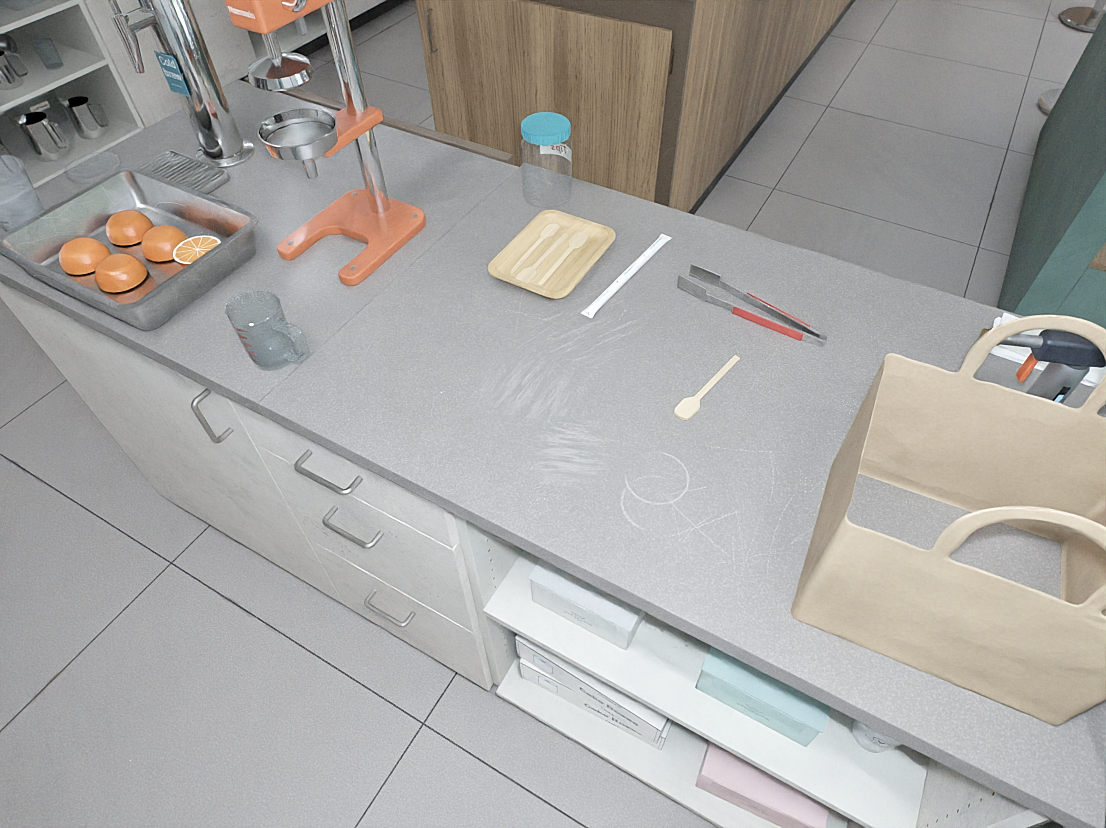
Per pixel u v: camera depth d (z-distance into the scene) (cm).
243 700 158.2
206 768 149.2
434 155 136.9
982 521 53.9
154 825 142.4
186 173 132.1
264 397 96.7
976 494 82.5
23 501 192.2
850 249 264.0
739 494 86.4
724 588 78.4
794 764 103.9
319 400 96.3
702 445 91.3
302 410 95.1
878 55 370.6
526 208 125.5
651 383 98.3
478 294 110.5
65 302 109.3
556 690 144.7
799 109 333.2
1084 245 191.0
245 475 130.0
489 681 147.1
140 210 124.9
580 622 116.0
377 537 112.0
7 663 163.6
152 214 124.2
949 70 359.3
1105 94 214.8
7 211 124.9
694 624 75.8
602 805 144.7
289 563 161.1
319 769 149.1
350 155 136.9
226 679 161.2
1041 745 67.9
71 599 173.8
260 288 111.4
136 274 110.9
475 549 105.7
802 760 104.2
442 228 121.6
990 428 75.1
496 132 245.5
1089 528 49.9
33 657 164.5
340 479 106.0
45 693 159.2
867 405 75.0
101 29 271.4
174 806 144.6
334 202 123.6
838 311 107.9
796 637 74.8
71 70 271.6
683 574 79.5
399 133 142.3
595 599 111.3
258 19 85.6
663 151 223.5
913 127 322.3
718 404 95.8
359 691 159.5
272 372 99.7
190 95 124.5
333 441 91.8
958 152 308.3
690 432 92.7
